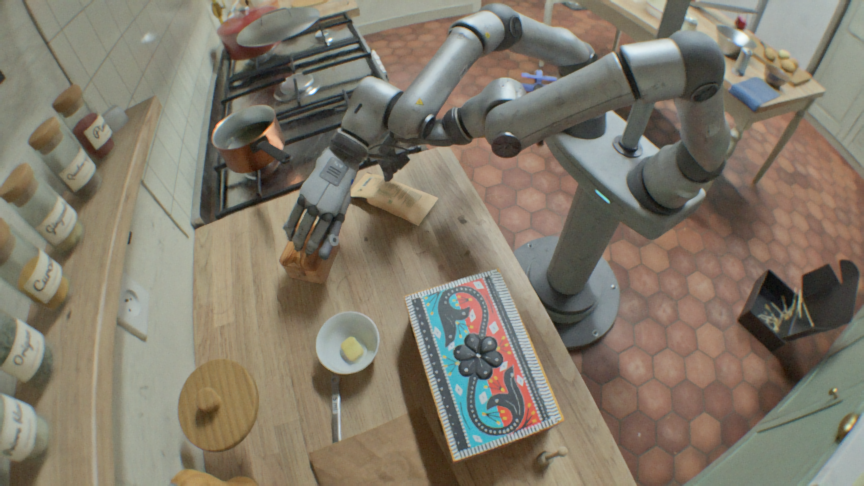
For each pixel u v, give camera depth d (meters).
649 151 0.938
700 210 1.825
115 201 0.329
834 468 0.375
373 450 0.498
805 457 0.545
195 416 0.418
